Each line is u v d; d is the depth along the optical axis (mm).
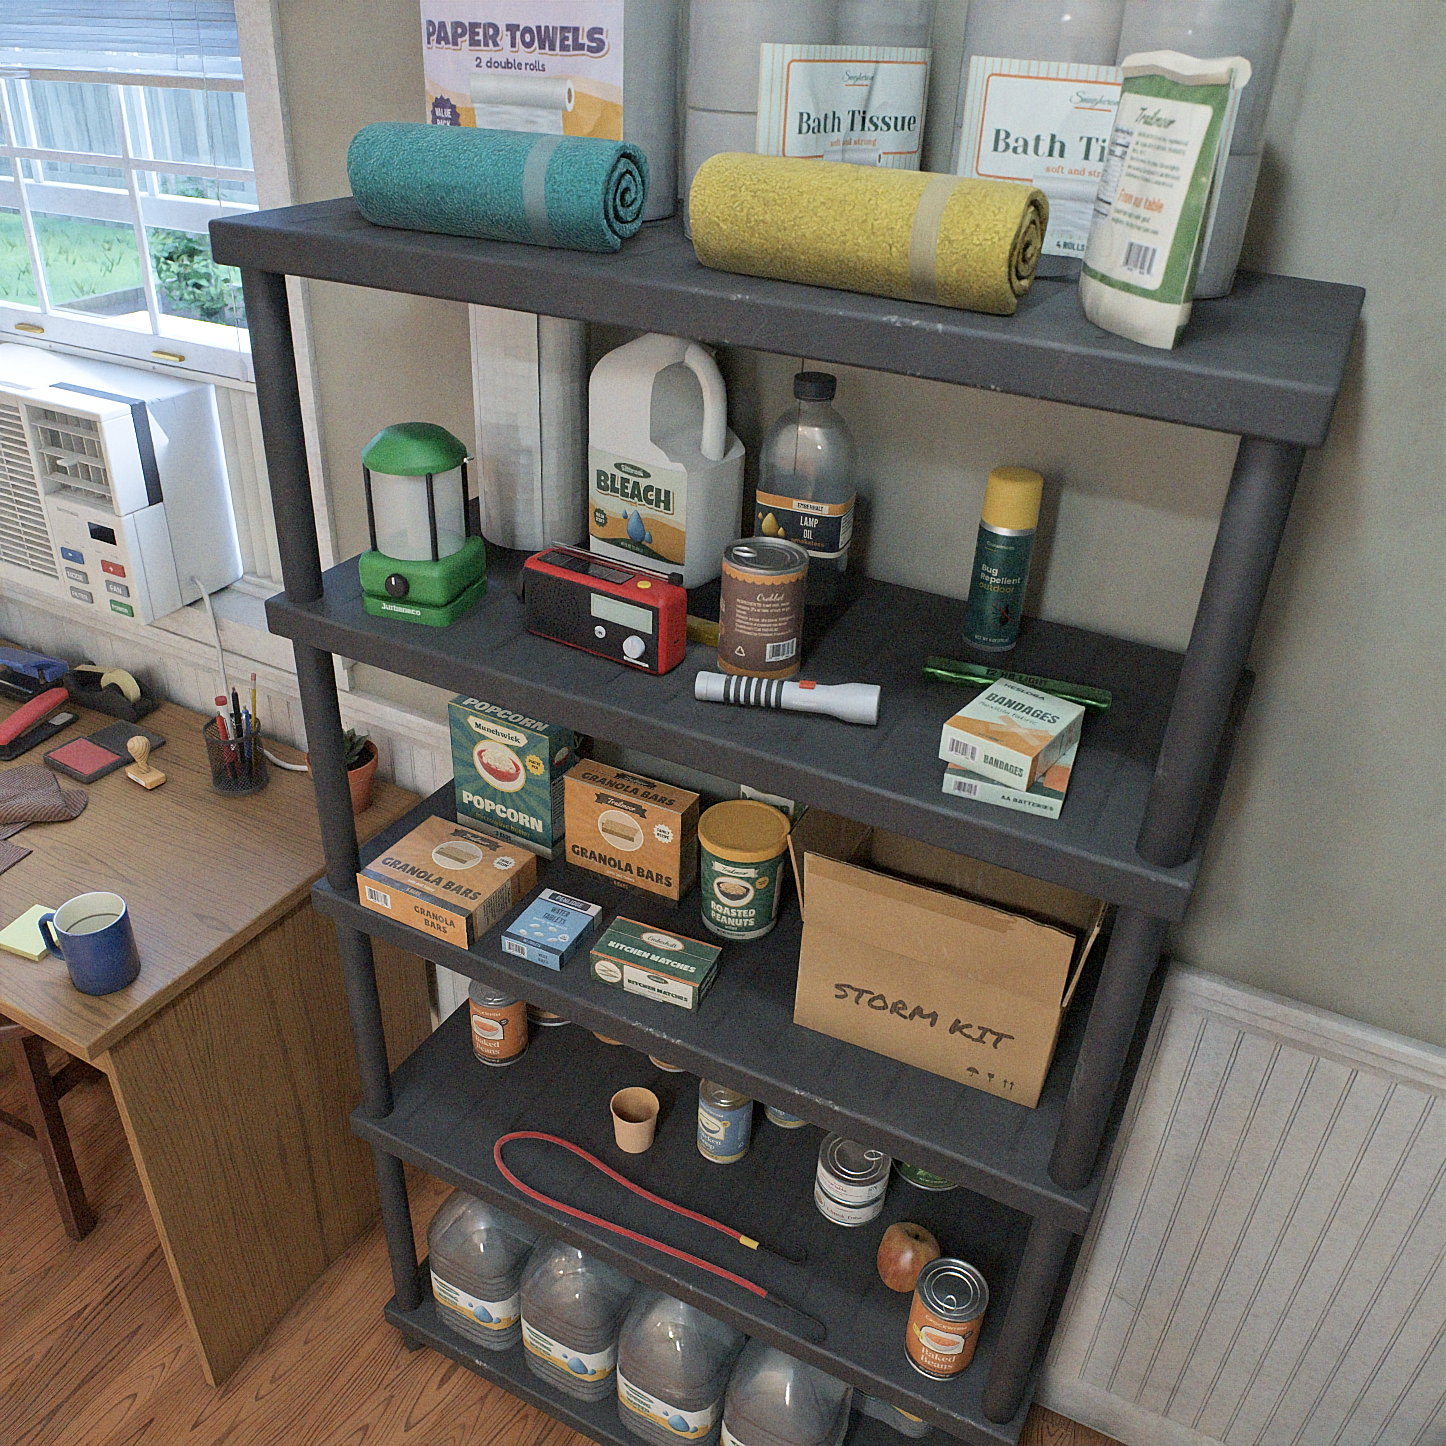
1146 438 1155
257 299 1066
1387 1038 1292
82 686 2019
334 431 1636
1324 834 1242
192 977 1501
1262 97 833
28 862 1653
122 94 1639
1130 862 901
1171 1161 1511
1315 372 727
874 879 1093
